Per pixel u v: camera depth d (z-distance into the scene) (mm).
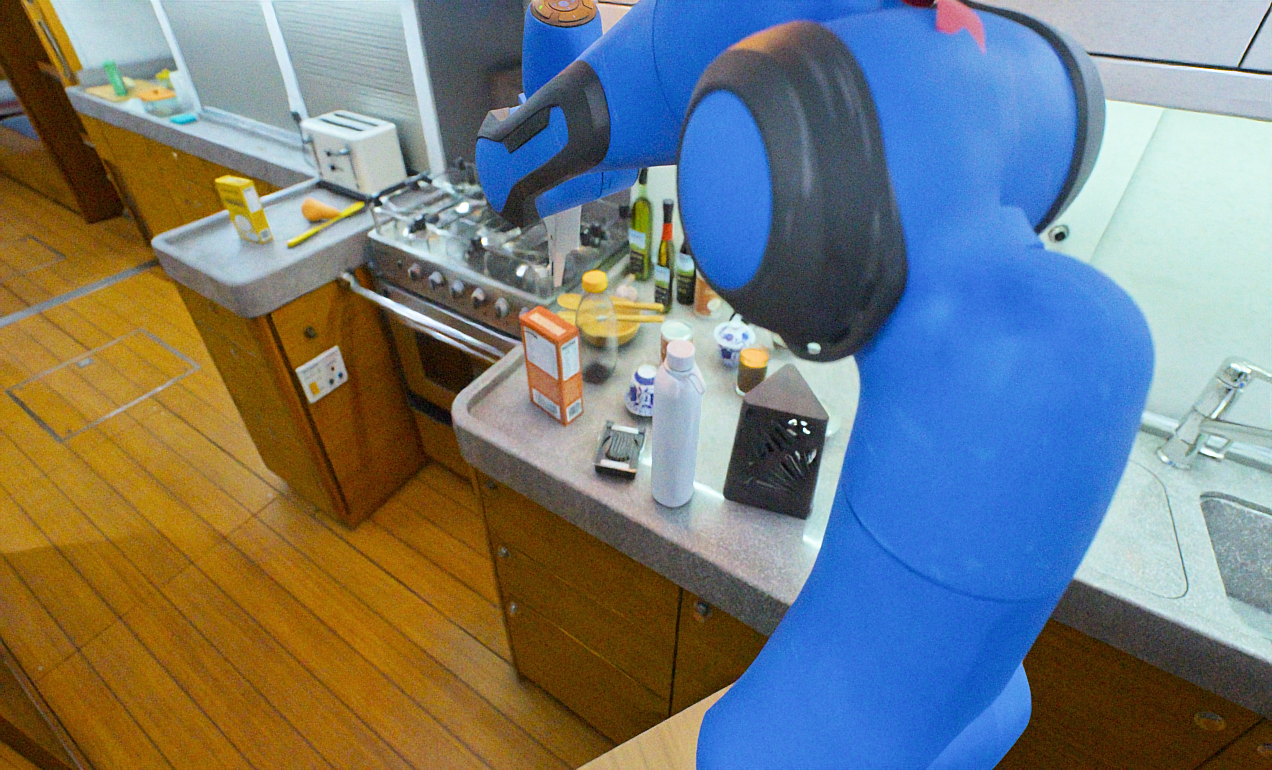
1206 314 1069
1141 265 1086
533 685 1712
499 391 1245
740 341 1278
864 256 198
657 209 1607
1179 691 898
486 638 1820
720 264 227
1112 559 948
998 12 260
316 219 1873
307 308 1709
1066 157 242
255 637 1807
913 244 203
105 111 2860
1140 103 831
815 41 195
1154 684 915
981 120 208
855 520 265
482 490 1233
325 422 1878
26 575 1956
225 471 2330
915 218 201
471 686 1707
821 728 303
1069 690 1008
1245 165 949
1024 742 1124
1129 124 985
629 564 1055
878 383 239
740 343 1277
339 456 1968
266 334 1621
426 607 1896
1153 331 1125
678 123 347
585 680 1432
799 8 255
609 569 1103
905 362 223
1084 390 187
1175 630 840
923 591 242
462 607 1898
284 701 1664
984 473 207
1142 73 815
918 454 223
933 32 210
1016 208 225
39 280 3458
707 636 1029
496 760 1560
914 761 287
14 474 2296
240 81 2427
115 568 1983
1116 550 961
